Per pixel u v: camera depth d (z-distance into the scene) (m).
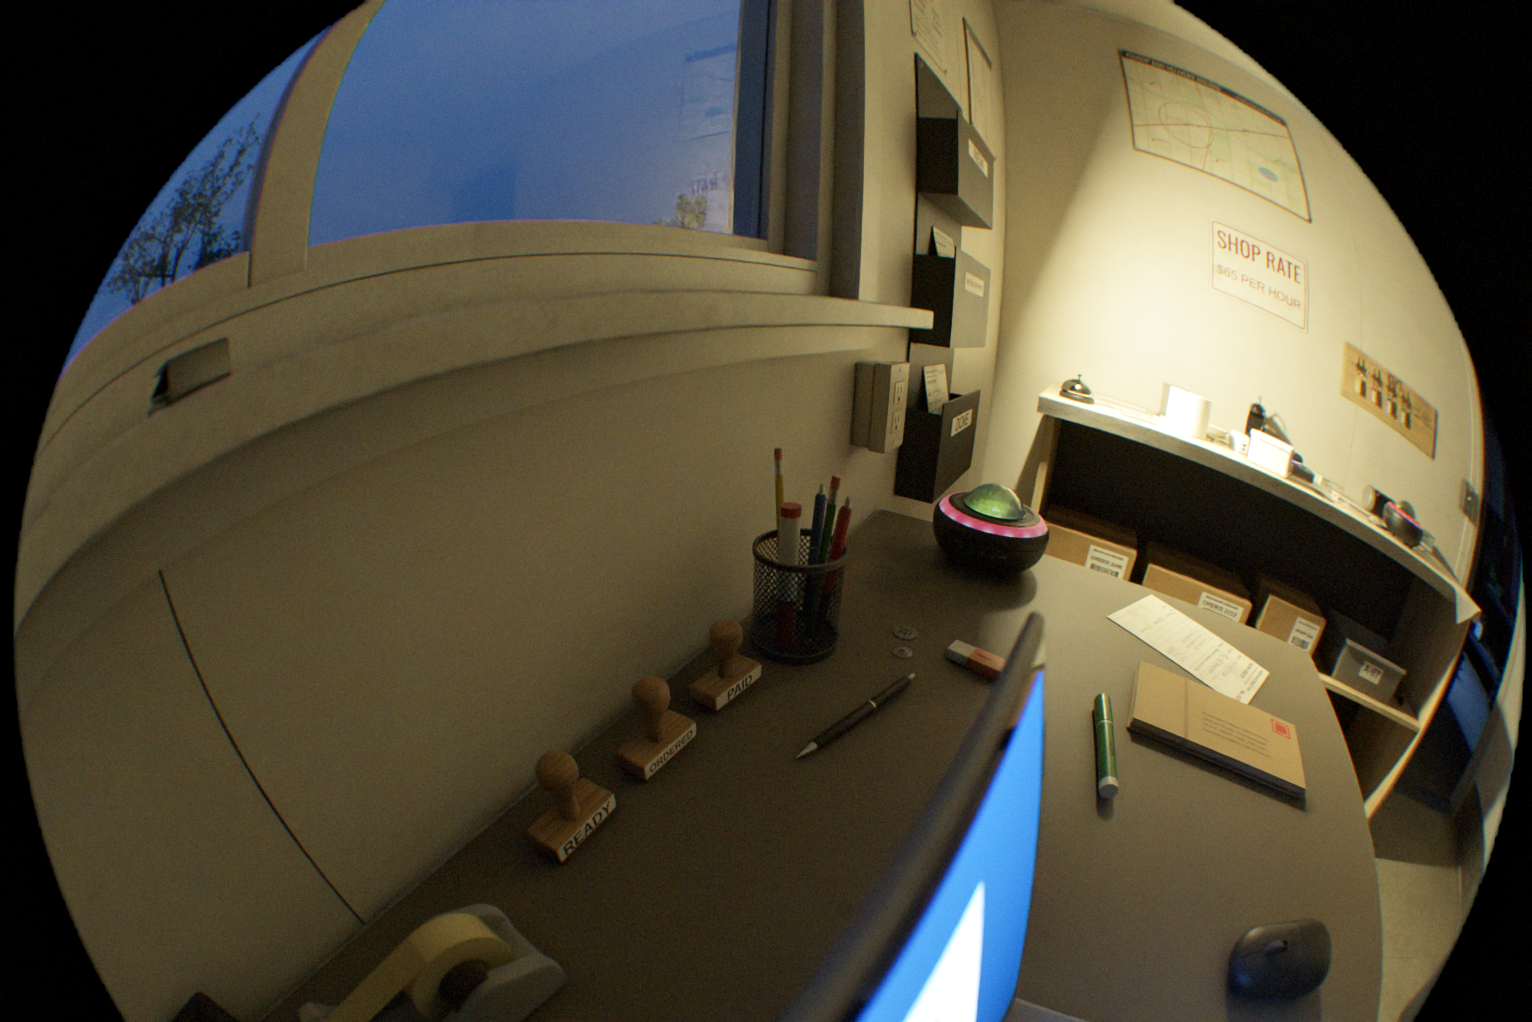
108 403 0.079
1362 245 0.478
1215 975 0.230
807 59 0.401
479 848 0.332
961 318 0.782
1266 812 0.341
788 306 0.332
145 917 0.106
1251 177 0.662
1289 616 0.932
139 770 0.121
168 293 0.088
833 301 0.379
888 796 0.392
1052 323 1.318
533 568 0.343
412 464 0.243
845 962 0.072
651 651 0.484
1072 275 1.209
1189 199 0.859
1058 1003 0.245
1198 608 0.654
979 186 0.706
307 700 0.220
